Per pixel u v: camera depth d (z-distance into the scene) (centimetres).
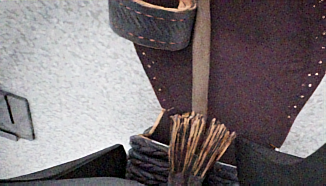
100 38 15.9
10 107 20.9
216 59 14.7
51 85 19.1
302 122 18.0
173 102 17.3
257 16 12.8
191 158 13.7
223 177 15.4
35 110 21.1
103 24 15.2
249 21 13.0
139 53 15.2
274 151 10.2
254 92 15.8
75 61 17.3
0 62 18.3
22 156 26.0
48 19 15.5
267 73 14.8
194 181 14.0
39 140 23.8
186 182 14.6
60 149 24.3
